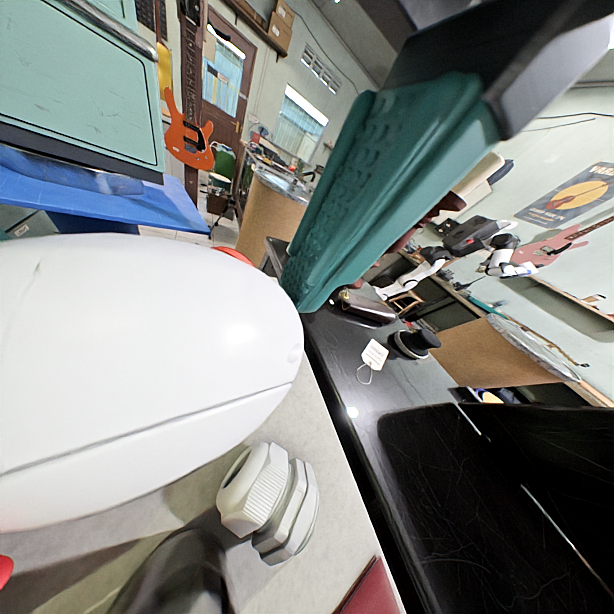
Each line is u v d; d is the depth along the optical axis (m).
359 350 0.234
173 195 0.410
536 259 1.603
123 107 0.228
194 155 1.374
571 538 0.163
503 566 0.128
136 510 0.074
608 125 1.414
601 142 1.436
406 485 0.139
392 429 0.170
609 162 1.403
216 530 0.079
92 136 0.239
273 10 2.237
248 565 0.076
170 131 1.229
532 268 1.247
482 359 1.017
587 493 0.150
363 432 0.154
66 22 0.172
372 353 0.241
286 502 0.075
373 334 0.278
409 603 0.106
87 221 0.343
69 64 0.190
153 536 0.071
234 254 0.132
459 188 0.224
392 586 0.090
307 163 3.934
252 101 2.945
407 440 0.168
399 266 2.447
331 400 0.174
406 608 0.119
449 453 0.179
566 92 1.587
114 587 0.061
